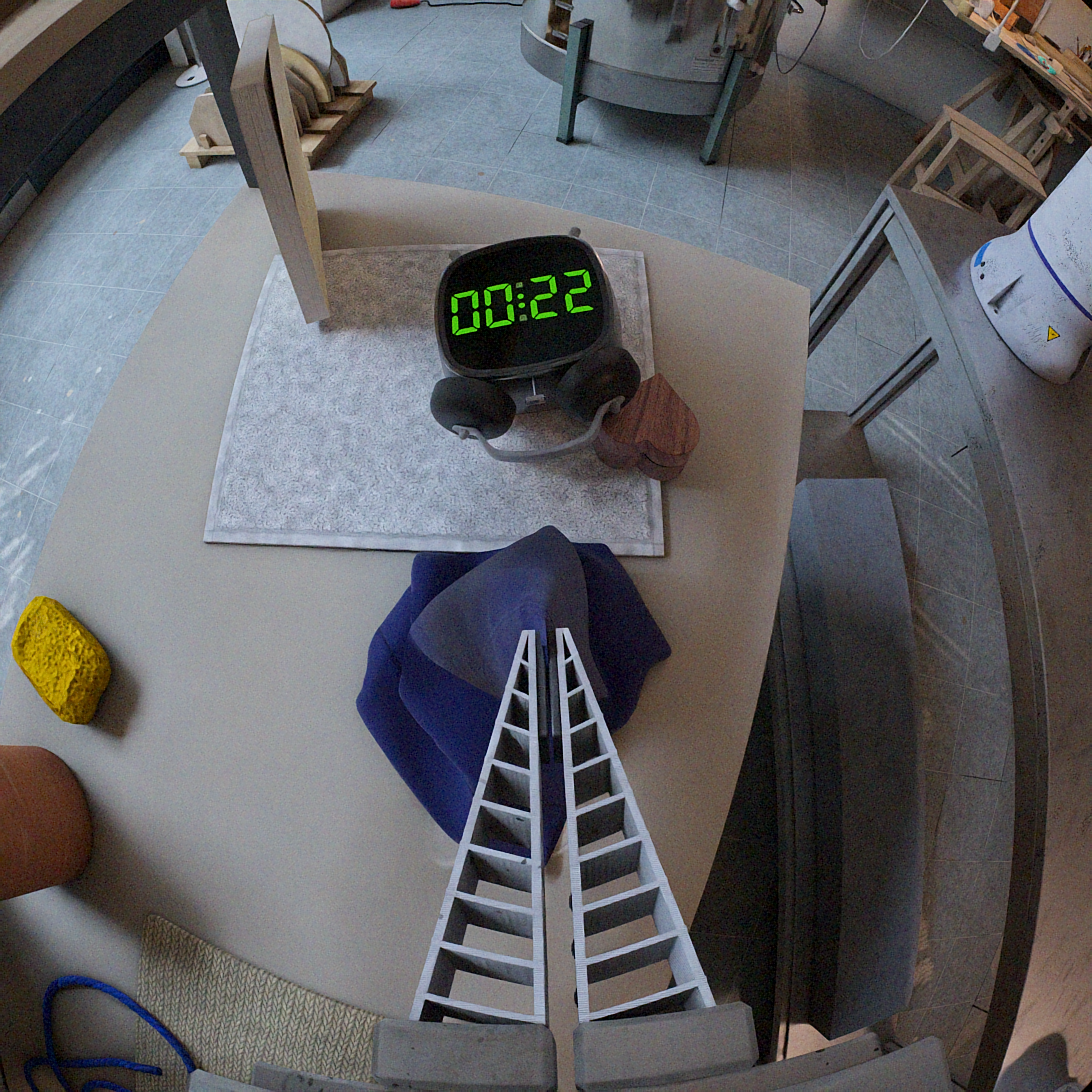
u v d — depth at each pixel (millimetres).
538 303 358
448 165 1504
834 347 1409
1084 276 366
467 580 243
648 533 390
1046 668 406
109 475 383
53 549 364
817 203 1573
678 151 1584
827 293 764
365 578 376
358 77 1646
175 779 331
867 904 820
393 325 422
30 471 1189
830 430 1168
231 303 427
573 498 394
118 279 1360
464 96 1615
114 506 377
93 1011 263
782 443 420
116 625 354
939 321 533
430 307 428
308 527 378
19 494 1171
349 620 368
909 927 805
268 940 307
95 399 1252
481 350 354
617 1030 64
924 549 1274
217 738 341
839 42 1697
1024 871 381
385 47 1719
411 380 410
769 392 431
